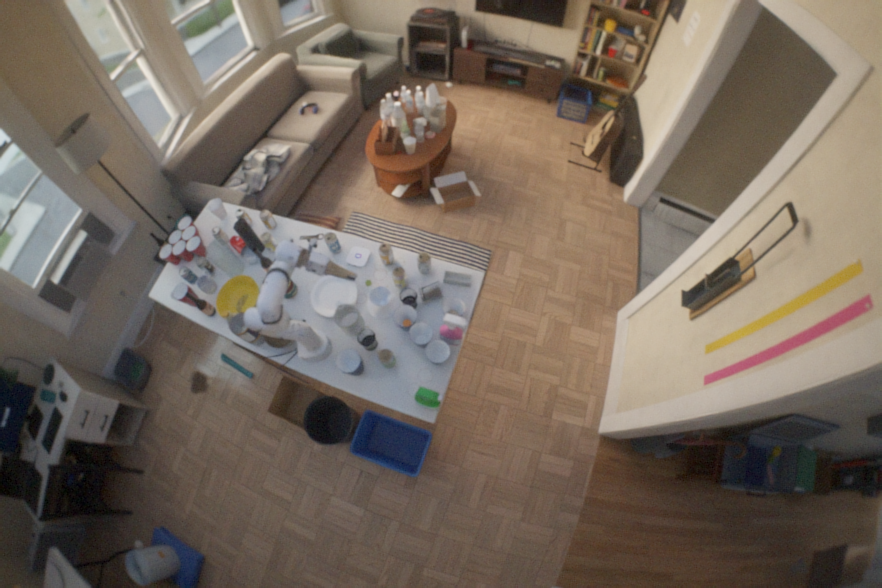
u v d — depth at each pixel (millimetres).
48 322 1446
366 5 3299
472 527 1761
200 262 1597
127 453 1871
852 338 465
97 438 1519
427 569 1645
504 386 2146
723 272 1118
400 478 1903
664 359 1532
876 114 372
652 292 1860
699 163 2190
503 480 1885
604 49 2888
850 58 410
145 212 1955
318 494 1850
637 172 2644
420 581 1609
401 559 1674
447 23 2977
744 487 1195
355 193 2871
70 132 1255
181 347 2270
